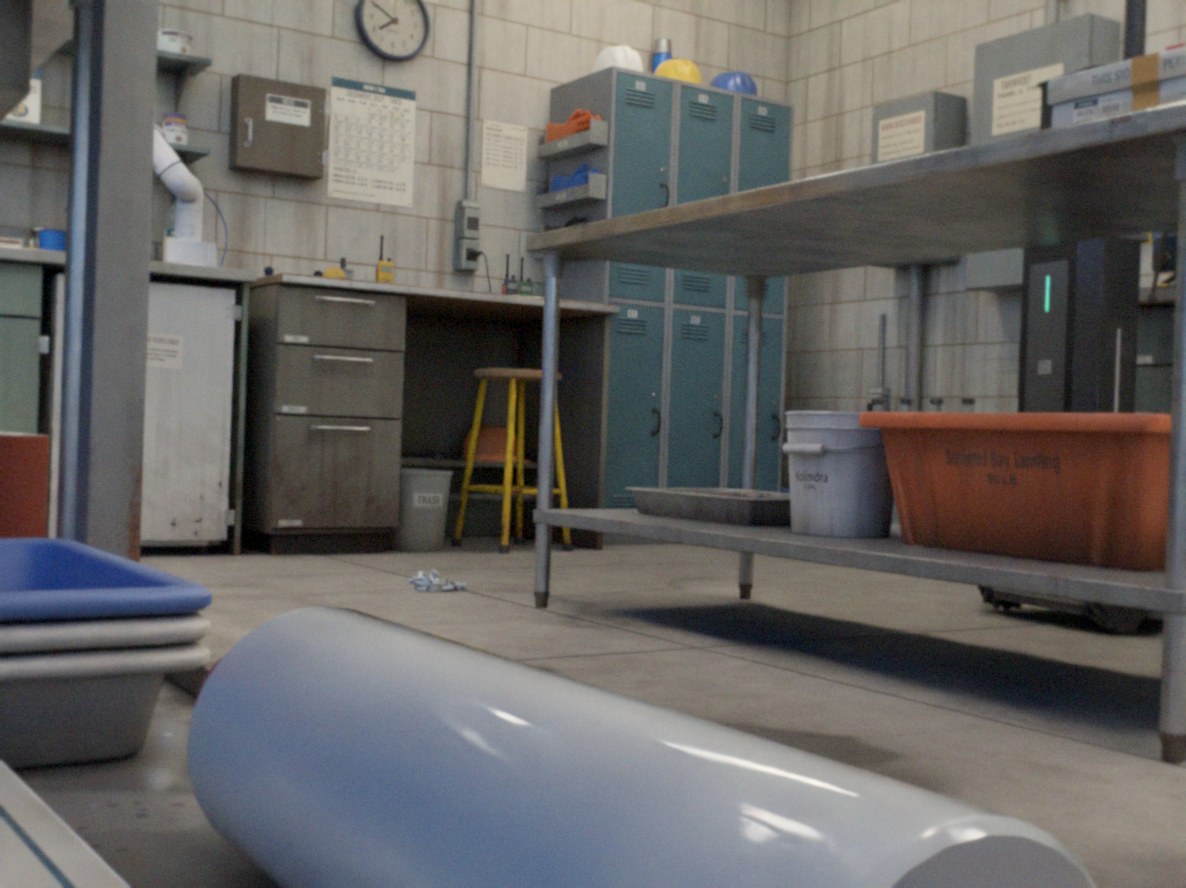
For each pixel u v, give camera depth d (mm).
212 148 4774
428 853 352
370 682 435
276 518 4258
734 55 6012
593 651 2611
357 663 455
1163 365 3964
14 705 660
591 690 387
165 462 4106
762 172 5532
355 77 5055
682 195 5318
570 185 5283
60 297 3933
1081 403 3197
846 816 274
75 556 877
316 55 4971
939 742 1912
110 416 1019
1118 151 1953
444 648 453
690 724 345
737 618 3173
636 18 5726
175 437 4121
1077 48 4664
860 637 2931
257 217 4867
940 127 5216
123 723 691
